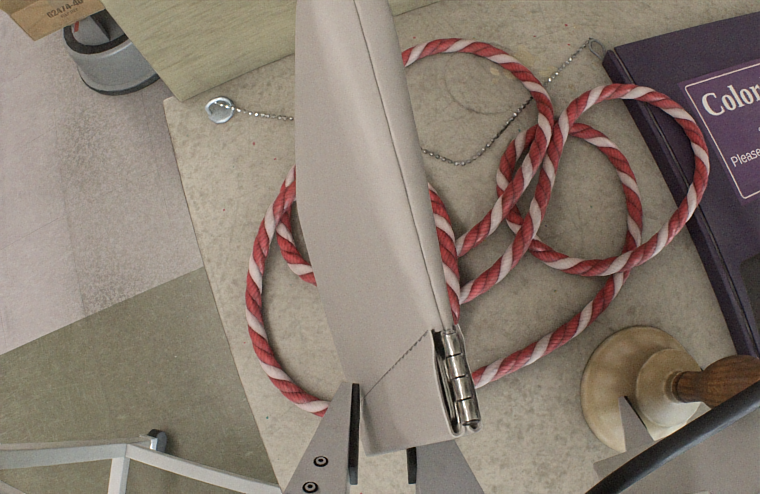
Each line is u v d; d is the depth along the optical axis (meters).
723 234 0.328
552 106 0.384
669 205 0.357
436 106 0.392
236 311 0.368
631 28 0.396
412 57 0.394
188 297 1.320
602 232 0.357
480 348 0.347
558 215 0.363
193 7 0.327
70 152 1.471
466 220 0.369
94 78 1.453
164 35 0.339
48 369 1.308
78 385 1.289
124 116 1.480
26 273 1.387
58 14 1.112
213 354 1.278
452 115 0.389
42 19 1.105
